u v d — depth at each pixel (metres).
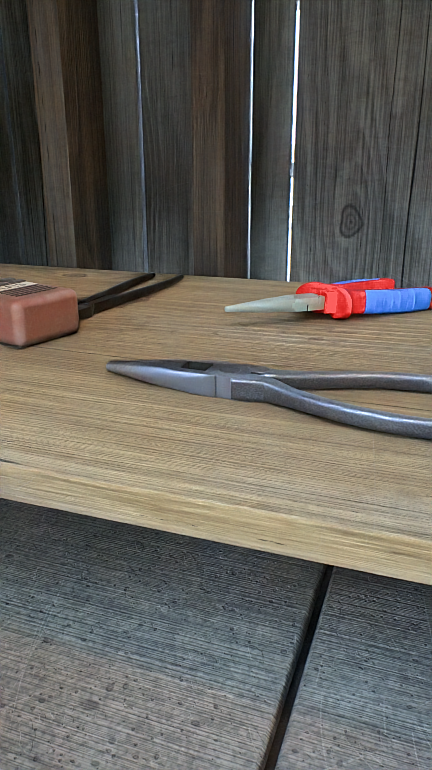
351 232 0.730
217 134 0.658
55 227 0.758
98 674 0.482
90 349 0.427
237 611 0.548
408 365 0.393
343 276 0.750
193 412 0.322
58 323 0.446
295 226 0.750
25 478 0.267
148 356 0.412
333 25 0.668
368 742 0.425
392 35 0.653
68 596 0.567
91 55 0.743
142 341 0.446
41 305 0.431
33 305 0.425
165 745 0.424
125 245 0.832
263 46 0.698
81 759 0.414
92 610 0.550
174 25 0.722
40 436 0.295
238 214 0.728
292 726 0.437
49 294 0.439
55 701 0.458
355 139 0.697
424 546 0.215
